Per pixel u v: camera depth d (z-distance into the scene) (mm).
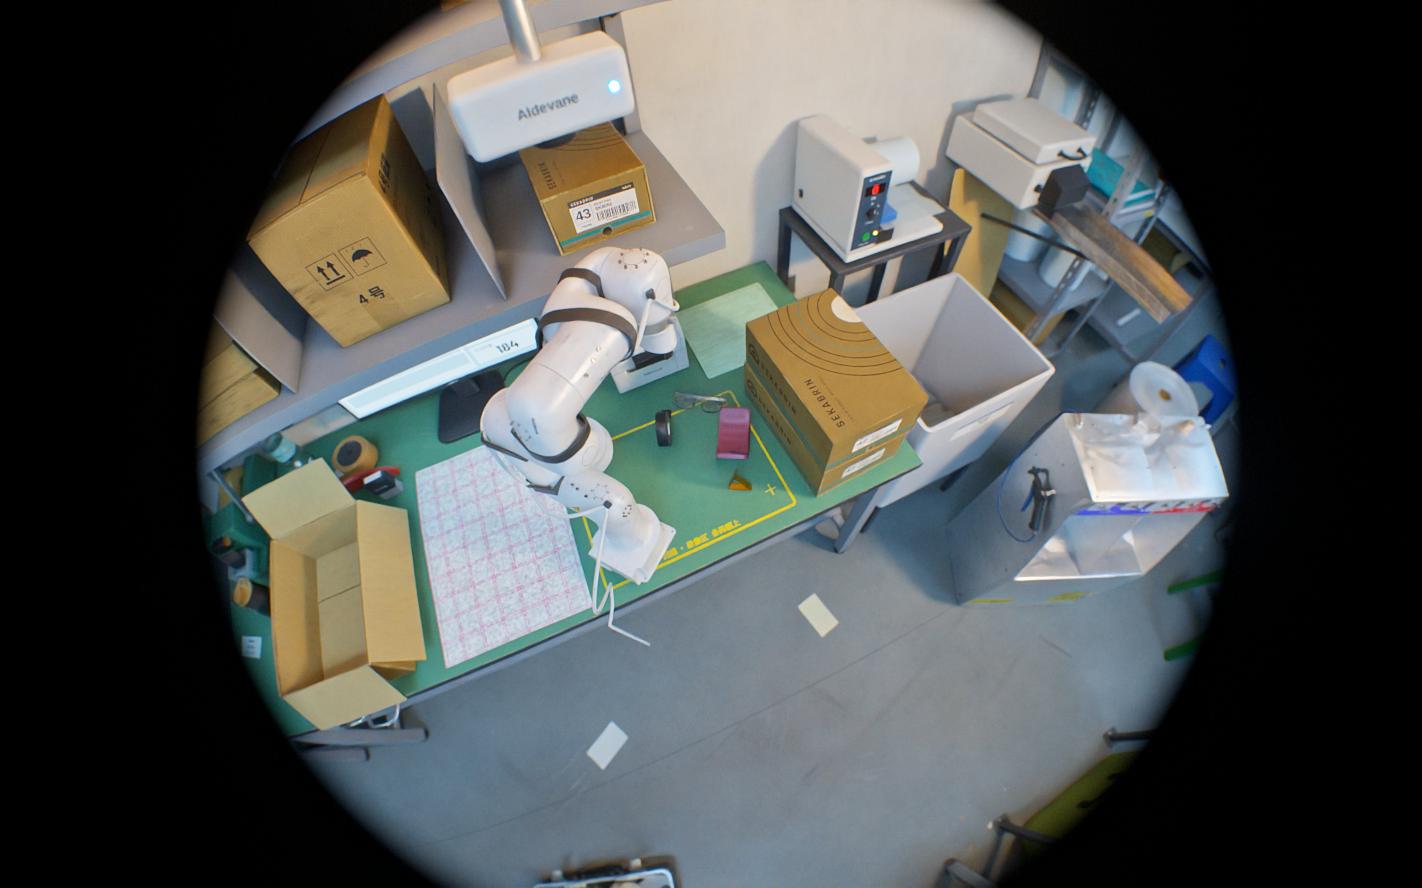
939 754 1383
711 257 1343
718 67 913
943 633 1571
